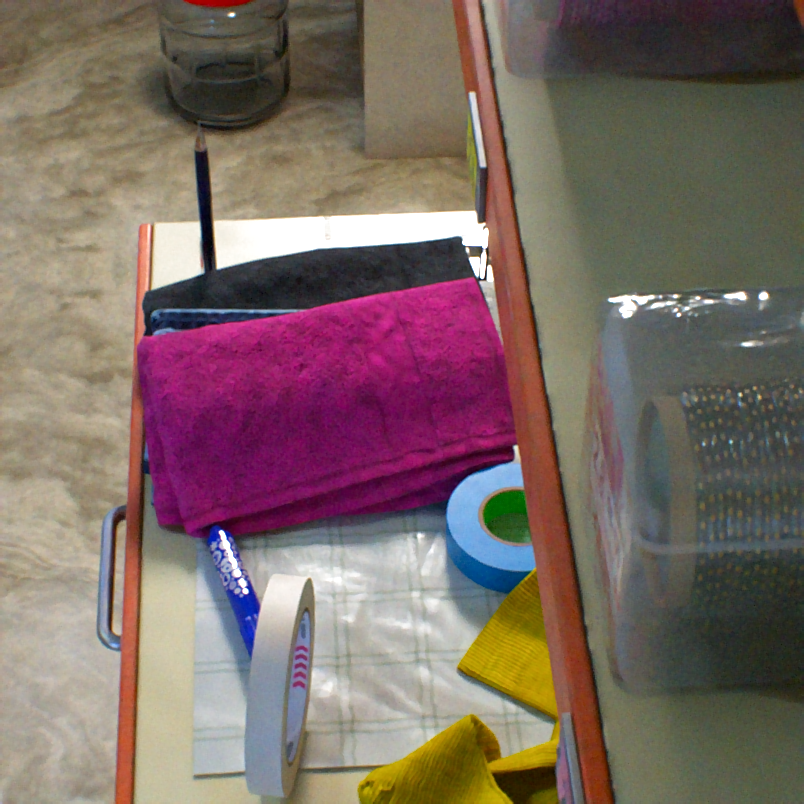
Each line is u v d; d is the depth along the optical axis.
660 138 0.765
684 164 0.754
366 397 1.187
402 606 1.133
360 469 1.176
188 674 1.101
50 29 3.081
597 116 0.775
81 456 2.439
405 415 1.188
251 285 1.265
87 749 2.133
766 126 0.771
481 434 1.187
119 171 2.833
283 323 1.204
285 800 1.043
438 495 1.179
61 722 2.158
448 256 1.297
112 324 2.607
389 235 1.367
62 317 2.616
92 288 2.657
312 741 1.068
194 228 1.370
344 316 1.209
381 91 2.774
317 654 1.109
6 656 2.221
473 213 1.384
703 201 0.739
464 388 1.195
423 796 1.018
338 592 1.140
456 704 1.086
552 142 0.763
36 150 2.866
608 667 0.586
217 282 1.270
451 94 2.785
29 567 2.313
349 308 1.214
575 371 0.674
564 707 0.591
